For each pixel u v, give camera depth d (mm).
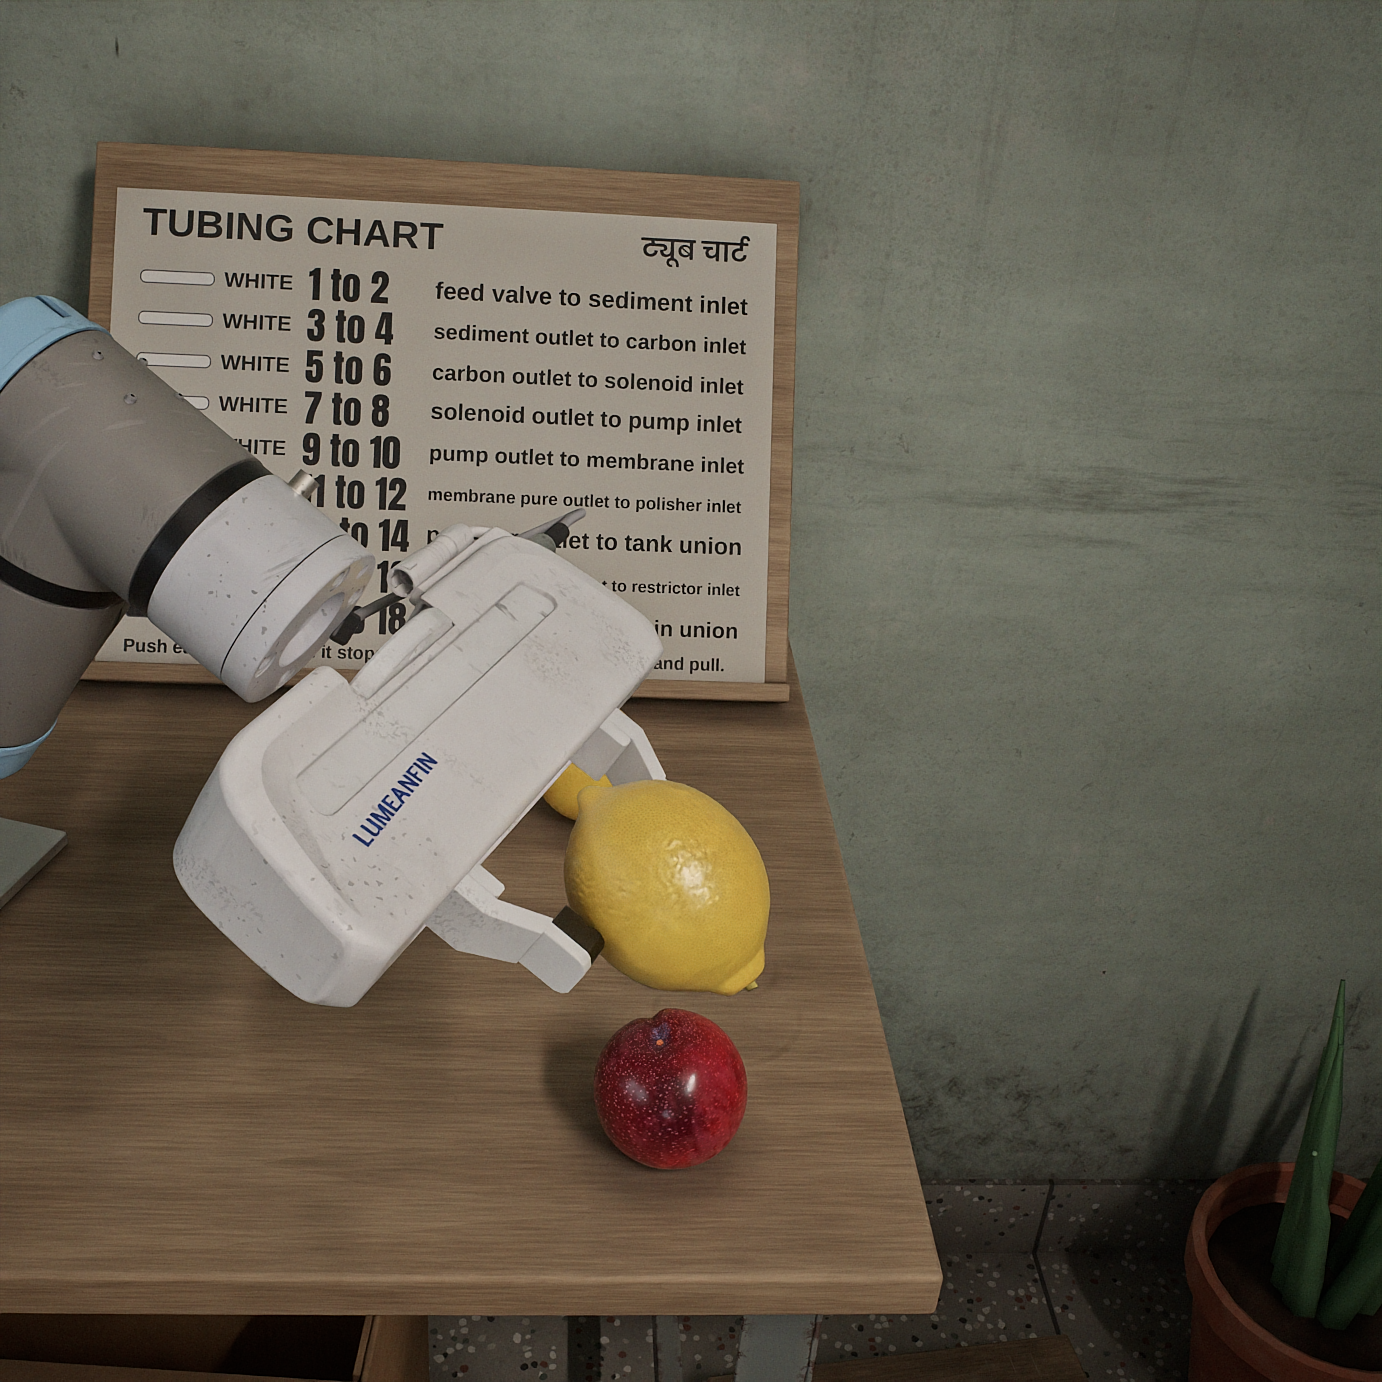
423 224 996
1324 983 1461
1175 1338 1532
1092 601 1242
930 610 1237
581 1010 752
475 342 997
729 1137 654
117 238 979
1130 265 1107
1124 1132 1544
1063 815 1346
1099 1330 1535
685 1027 653
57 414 479
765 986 777
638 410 1004
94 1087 685
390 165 996
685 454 1006
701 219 1012
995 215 1084
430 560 553
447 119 1030
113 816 861
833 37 1019
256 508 487
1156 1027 1476
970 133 1055
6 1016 719
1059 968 1432
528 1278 616
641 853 473
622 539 1001
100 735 930
